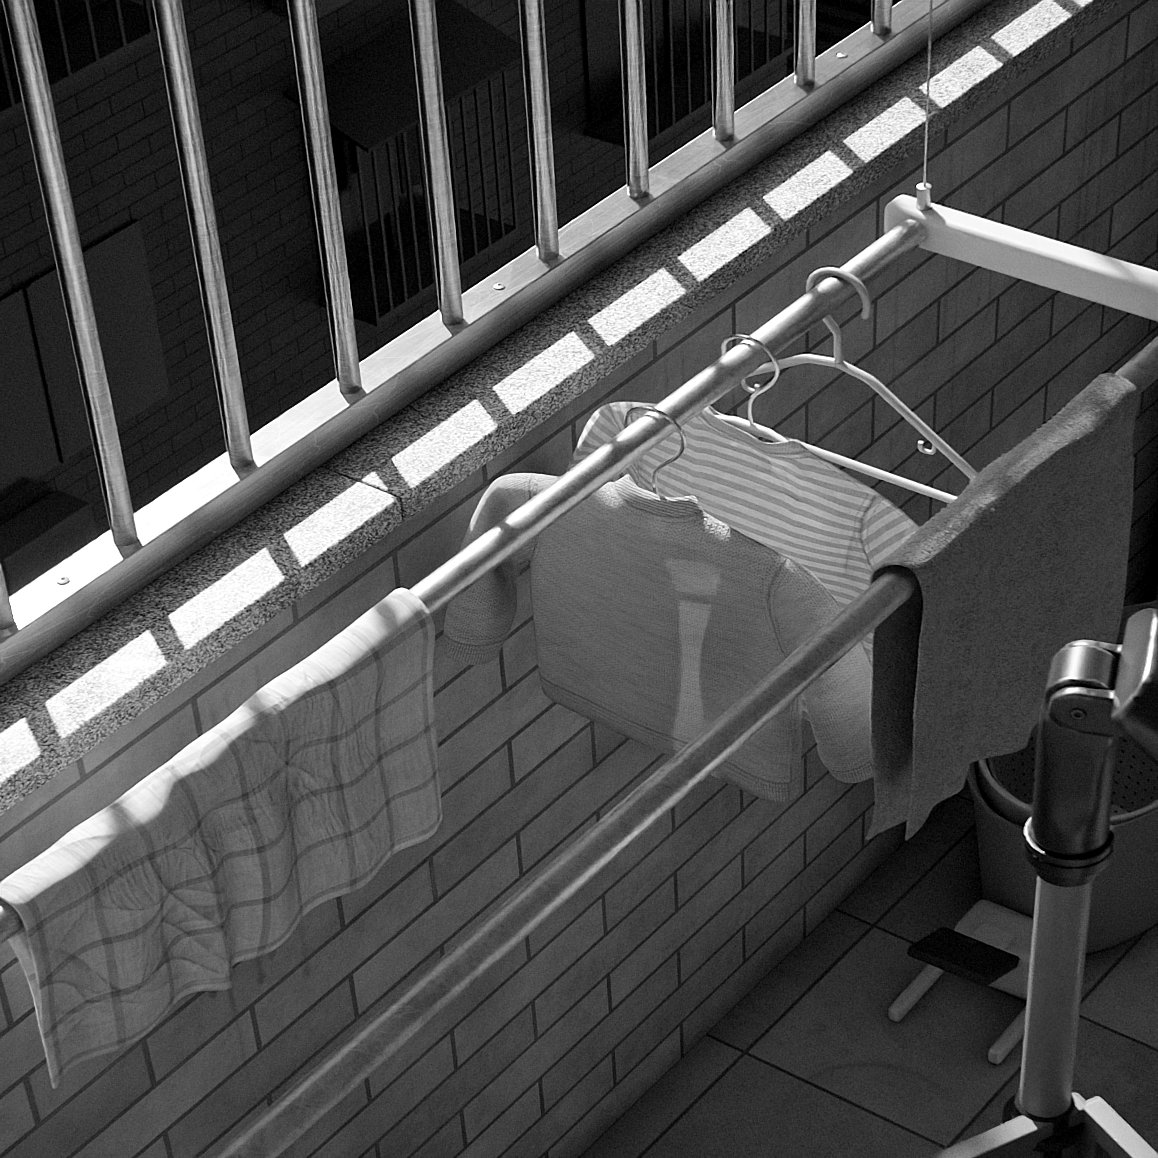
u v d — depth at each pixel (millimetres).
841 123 2808
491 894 2788
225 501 2314
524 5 2394
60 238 2066
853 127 2801
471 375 2494
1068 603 2277
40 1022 1939
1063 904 1800
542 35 2414
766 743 2346
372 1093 2760
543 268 2550
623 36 2528
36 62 1973
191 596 2268
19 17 1947
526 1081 3003
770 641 2284
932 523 2090
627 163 2617
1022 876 3279
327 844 2068
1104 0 3005
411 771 2104
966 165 2960
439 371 2476
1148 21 3162
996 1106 3209
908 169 2866
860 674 2271
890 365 3005
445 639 2461
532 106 2457
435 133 2358
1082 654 1690
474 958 1774
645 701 2409
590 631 2395
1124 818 3220
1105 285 2343
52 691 2184
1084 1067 3248
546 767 2773
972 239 2396
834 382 2922
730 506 2387
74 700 2175
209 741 1929
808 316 2323
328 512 2347
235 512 2330
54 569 2238
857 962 3389
